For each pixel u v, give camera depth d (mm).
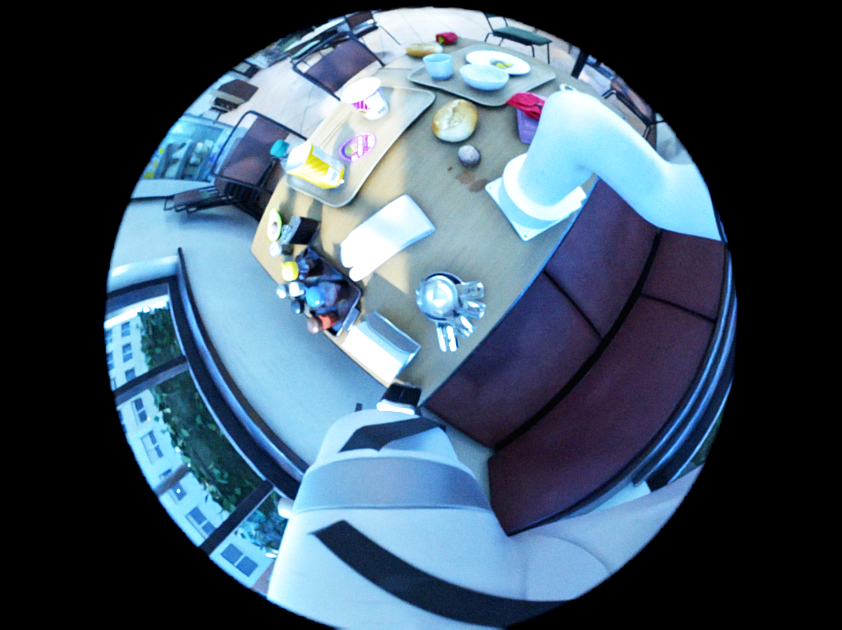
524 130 224
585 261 520
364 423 89
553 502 301
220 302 470
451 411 756
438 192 339
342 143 342
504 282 352
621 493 164
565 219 292
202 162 432
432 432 95
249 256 780
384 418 95
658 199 52
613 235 456
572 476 316
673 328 226
